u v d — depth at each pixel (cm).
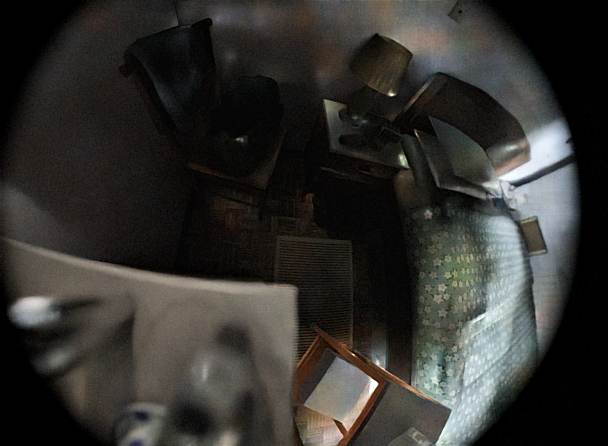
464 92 55.8
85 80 21.0
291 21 47.5
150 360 11.1
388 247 89.6
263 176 67.0
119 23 22.3
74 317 6.1
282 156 130.0
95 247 32.1
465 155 60.9
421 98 66.5
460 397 35.7
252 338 13.9
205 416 5.5
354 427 25.5
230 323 11.4
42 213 17.8
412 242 70.6
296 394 58.2
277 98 57.7
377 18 42.1
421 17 37.0
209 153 52.0
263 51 59.5
